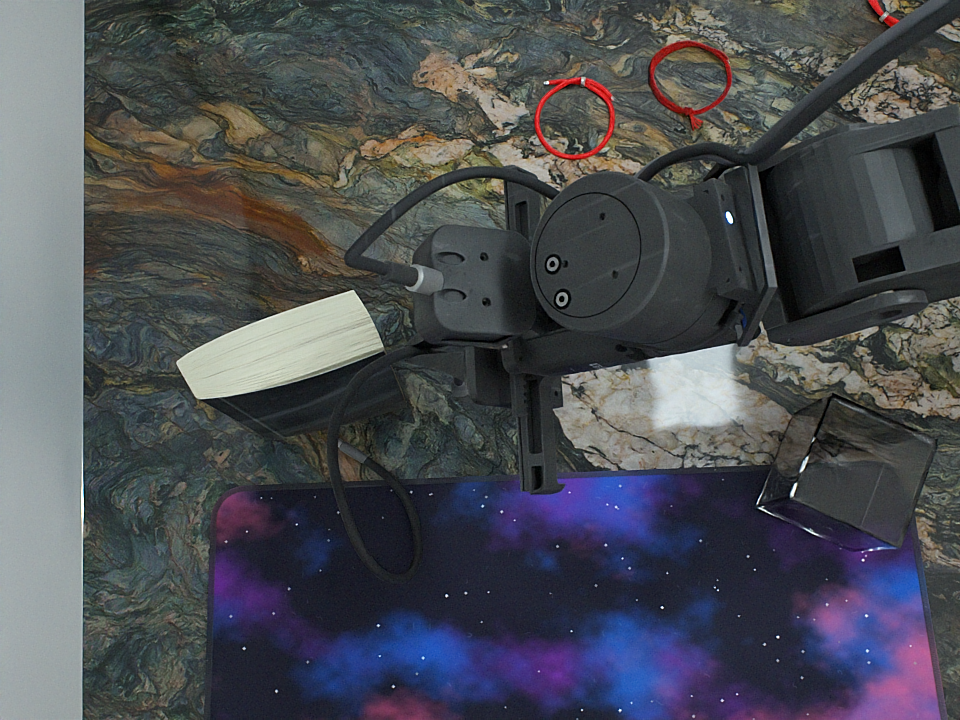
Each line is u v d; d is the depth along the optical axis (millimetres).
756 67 750
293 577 646
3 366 570
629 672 628
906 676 625
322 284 706
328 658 632
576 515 655
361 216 720
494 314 372
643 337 347
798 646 631
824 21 761
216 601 642
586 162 730
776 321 356
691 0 767
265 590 644
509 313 374
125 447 675
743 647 631
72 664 621
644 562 646
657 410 678
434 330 369
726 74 749
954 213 325
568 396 682
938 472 664
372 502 659
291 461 671
